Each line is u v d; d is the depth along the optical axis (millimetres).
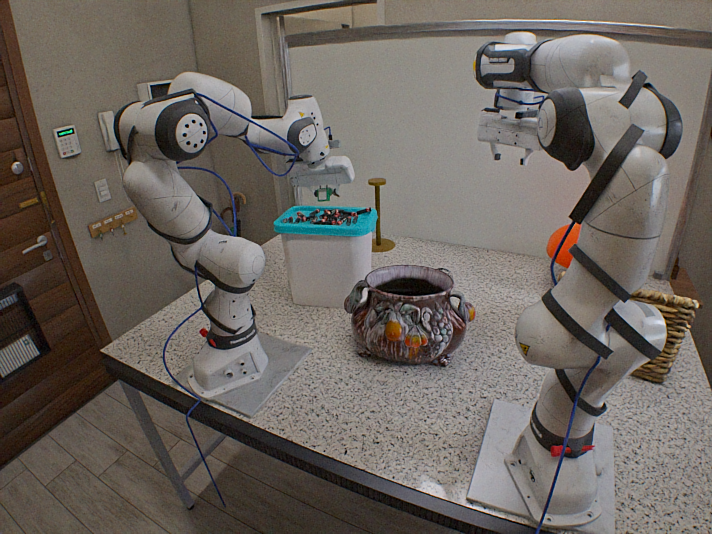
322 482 1715
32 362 1735
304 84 1740
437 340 996
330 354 1126
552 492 592
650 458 741
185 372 1053
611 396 914
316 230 1191
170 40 2231
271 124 1009
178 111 632
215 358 971
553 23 1203
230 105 771
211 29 2291
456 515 688
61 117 1757
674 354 888
